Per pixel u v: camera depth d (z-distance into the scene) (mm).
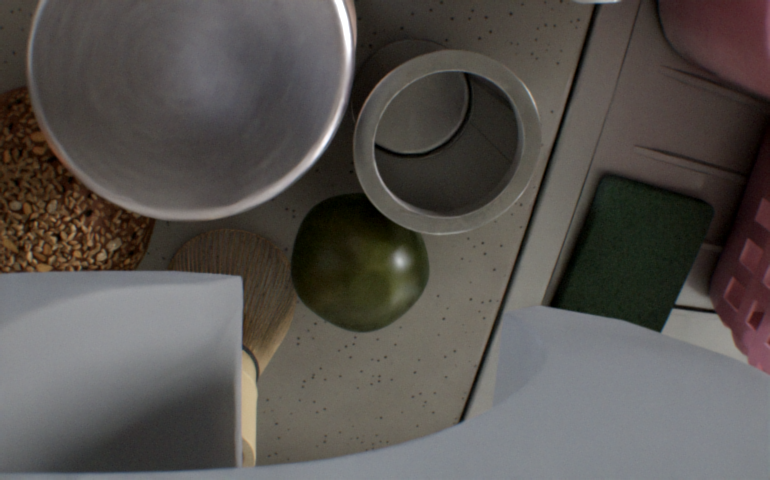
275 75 143
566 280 321
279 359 316
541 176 300
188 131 145
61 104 137
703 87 294
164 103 141
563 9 269
